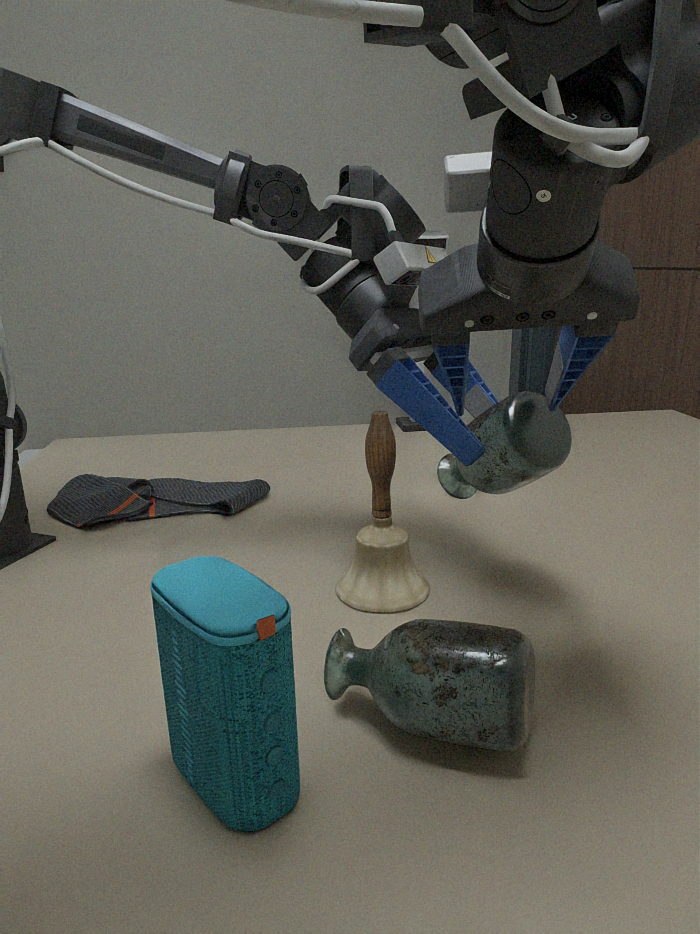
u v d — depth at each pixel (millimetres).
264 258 2072
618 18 277
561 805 340
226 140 1956
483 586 569
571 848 315
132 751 383
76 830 330
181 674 323
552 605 536
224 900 292
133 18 1831
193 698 319
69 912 288
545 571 595
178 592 323
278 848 318
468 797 346
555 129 259
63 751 384
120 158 542
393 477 859
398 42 273
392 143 2024
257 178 535
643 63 285
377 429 515
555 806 340
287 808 333
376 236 550
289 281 2104
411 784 356
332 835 325
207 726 315
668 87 281
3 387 637
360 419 2275
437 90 1997
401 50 1950
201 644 299
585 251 325
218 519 728
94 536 688
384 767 368
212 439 1059
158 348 2109
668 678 441
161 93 1896
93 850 318
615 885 296
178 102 1909
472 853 314
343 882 300
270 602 312
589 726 397
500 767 366
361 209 542
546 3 254
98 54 1845
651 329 1514
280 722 314
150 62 1869
